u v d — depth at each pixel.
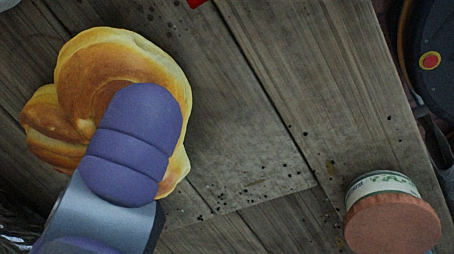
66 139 0.255
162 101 0.080
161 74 0.230
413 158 0.276
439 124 1.214
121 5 0.242
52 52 0.272
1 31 0.268
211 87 0.268
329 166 0.293
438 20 0.786
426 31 0.802
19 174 0.359
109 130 0.077
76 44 0.230
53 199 0.374
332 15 0.225
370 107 0.257
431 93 0.884
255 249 0.416
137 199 0.075
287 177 0.307
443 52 0.823
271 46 0.242
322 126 0.272
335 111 0.263
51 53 0.272
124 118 0.076
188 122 0.290
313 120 0.271
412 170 0.283
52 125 0.250
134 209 0.075
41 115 0.251
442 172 0.378
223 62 0.255
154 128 0.078
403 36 0.896
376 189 0.268
